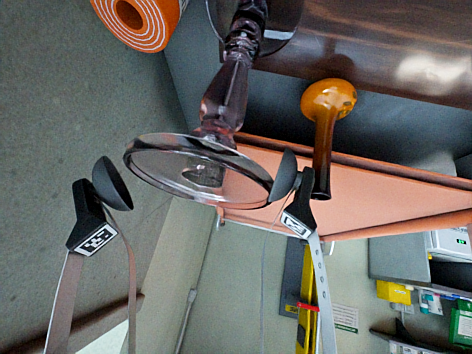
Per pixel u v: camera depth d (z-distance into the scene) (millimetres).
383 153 457
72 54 225
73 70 231
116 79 300
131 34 202
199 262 1735
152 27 191
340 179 377
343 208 523
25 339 245
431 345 1764
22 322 236
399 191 368
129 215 422
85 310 347
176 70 369
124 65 310
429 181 357
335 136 440
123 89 320
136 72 343
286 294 1861
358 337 1797
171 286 924
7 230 199
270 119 436
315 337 1532
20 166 198
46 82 205
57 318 86
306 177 125
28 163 205
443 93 296
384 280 1780
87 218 106
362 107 352
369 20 235
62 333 87
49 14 194
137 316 591
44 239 241
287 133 468
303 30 260
